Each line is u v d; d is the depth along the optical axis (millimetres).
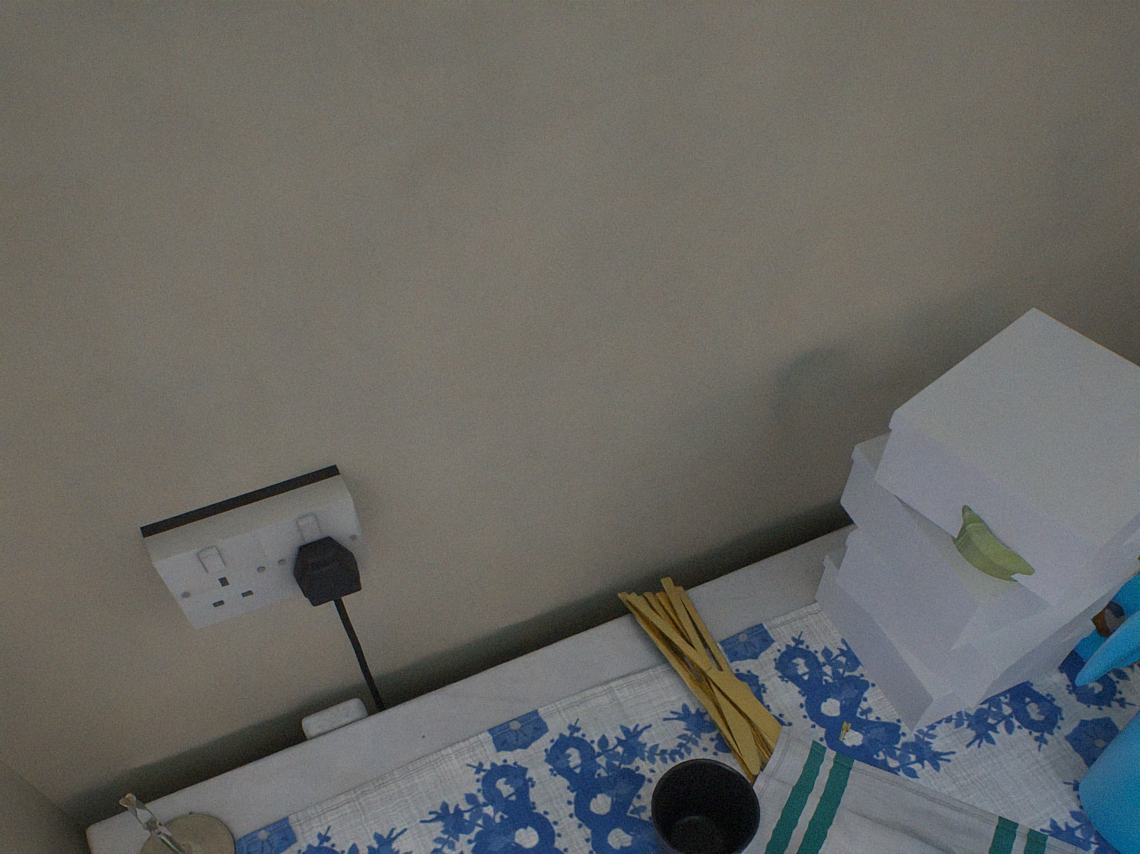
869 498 834
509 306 711
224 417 680
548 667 957
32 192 527
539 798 888
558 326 746
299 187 579
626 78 615
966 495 735
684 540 1064
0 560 697
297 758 905
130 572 755
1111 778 834
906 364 988
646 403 859
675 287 767
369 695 1035
